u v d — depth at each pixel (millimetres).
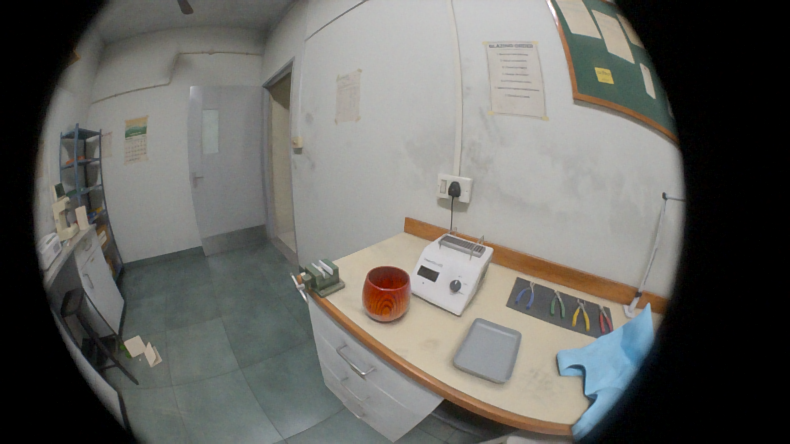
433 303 448
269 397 700
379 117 931
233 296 1509
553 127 406
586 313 255
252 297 1547
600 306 234
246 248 2405
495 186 605
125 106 1007
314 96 1306
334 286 519
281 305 1509
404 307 387
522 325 327
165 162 1624
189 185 1907
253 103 2107
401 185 912
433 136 750
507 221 587
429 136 763
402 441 478
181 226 1901
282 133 2622
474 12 452
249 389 715
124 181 1238
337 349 460
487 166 615
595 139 292
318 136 1340
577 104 313
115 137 1015
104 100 701
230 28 1609
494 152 585
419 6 602
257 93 2100
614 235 263
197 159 1813
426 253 517
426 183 815
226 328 1140
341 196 1256
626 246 213
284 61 1615
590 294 315
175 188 1780
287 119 2616
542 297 394
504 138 547
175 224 1839
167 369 573
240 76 1986
